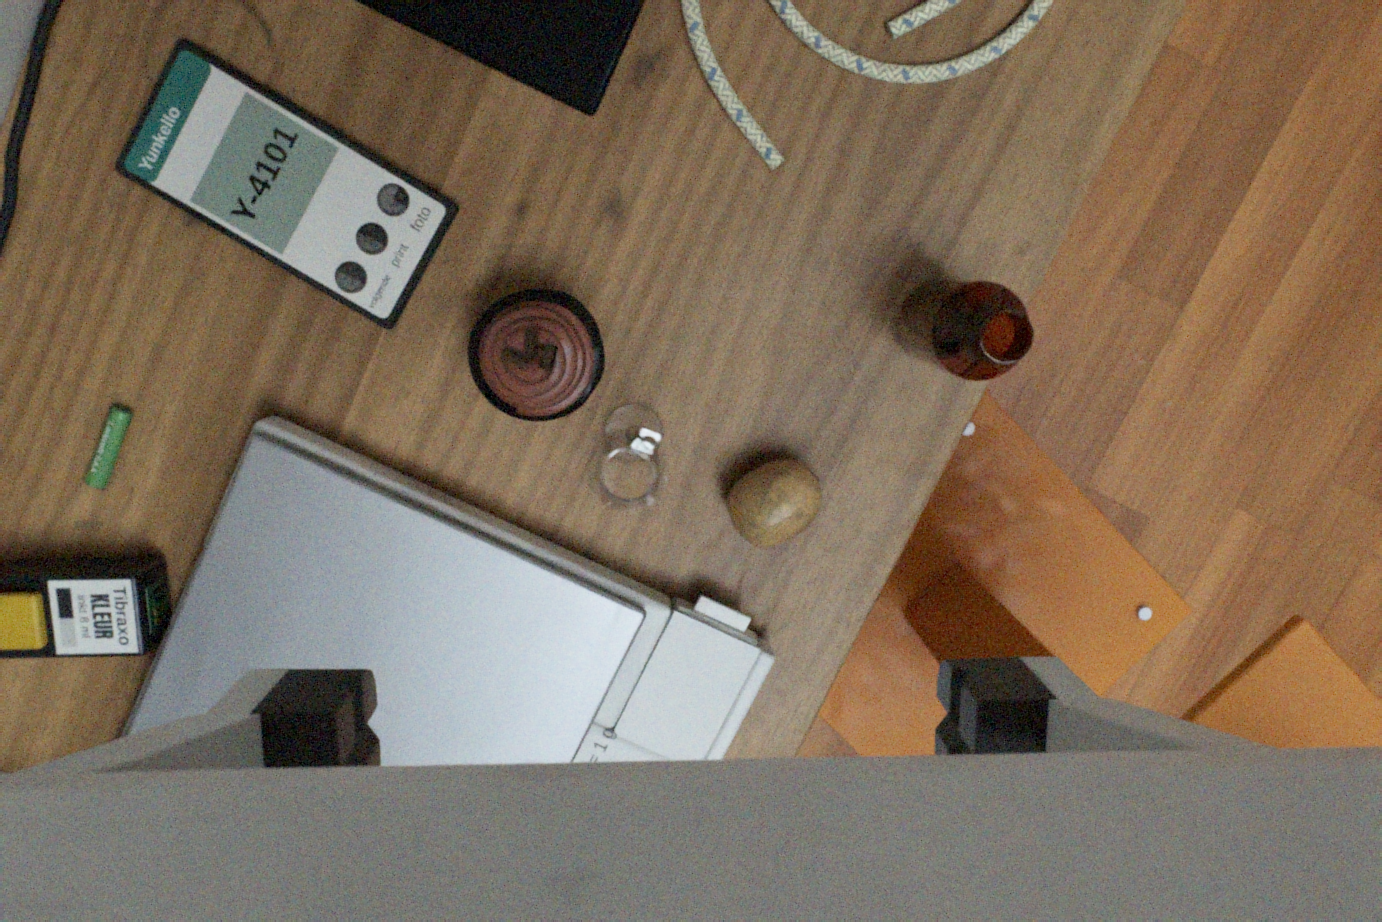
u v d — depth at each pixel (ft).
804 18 1.791
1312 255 4.545
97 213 1.798
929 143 1.838
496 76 1.786
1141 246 4.505
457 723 1.859
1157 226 4.492
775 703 2.018
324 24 1.759
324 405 1.875
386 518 1.785
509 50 1.742
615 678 1.891
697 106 1.809
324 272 1.805
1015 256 1.881
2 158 1.775
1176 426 4.659
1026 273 1.888
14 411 1.853
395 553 1.797
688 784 0.279
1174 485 4.709
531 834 0.255
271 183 1.774
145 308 1.831
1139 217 4.482
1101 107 1.840
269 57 1.764
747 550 1.960
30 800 0.271
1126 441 4.662
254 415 1.873
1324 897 0.231
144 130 1.750
